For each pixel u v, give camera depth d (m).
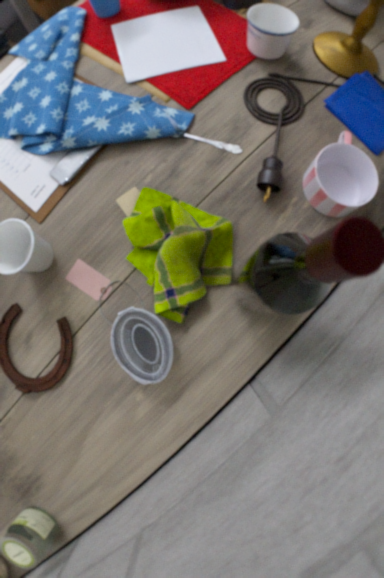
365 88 0.458
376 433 0.166
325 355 0.320
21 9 1.038
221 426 0.408
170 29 0.466
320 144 0.464
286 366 0.392
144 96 0.441
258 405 0.365
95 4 0.426
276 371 0.407
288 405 0.299
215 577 0.159
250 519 0.193
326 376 0.281
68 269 0.458
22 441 0.449
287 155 0.463
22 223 0.373
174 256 0.409
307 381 0.312
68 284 0.457
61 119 0.445
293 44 0.471
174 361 0.453
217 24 0.469
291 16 0.387
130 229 0.431
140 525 0.324
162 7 0.471
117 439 0.449
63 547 0.455
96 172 0.463
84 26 0.471
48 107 0.437
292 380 0.342
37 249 0.392
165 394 0.451
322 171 0.457
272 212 0.460
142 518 0.339
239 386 0.451
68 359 0.446
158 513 0.319
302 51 0.471
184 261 0.411
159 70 0.462
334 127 0.465
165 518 0.294
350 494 0.143
